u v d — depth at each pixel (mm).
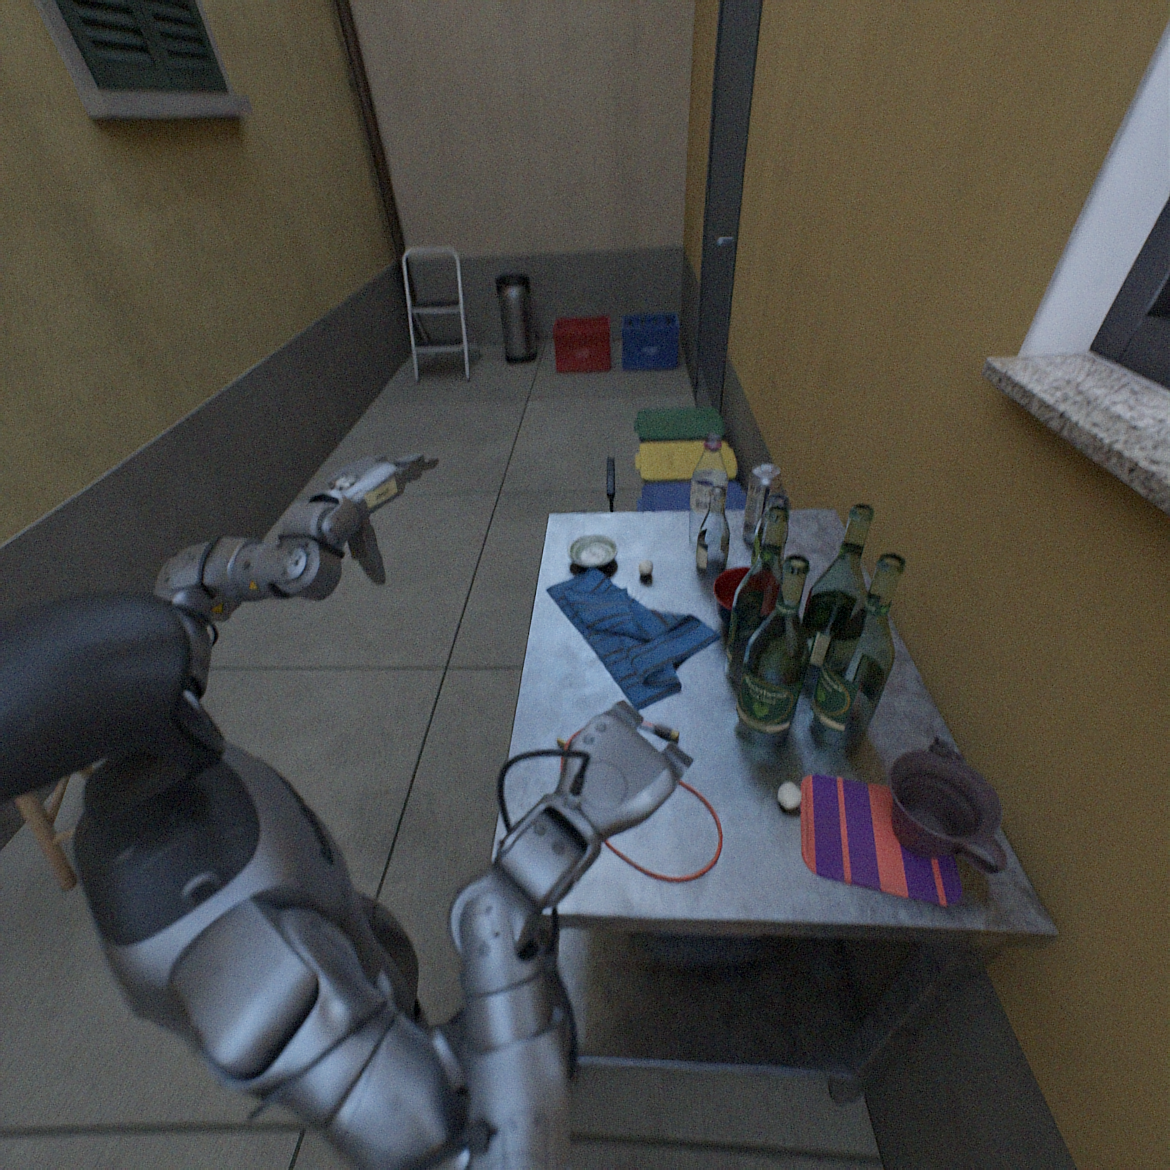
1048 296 645
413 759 1814
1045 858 652
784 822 706
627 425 3557
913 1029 858
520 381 4213
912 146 932
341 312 3625
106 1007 1361
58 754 317
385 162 4097
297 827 472
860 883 646
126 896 392
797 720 819
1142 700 529
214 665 2175
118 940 385
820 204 1353
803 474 1504
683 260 4399
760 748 787
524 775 776
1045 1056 669
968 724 787
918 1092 957
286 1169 1139
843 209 1214
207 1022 361
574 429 3554
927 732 792
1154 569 515
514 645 2172
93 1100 1242
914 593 929
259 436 2796
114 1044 1308
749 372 2136
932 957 748
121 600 359
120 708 330
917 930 620
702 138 3314
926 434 887
